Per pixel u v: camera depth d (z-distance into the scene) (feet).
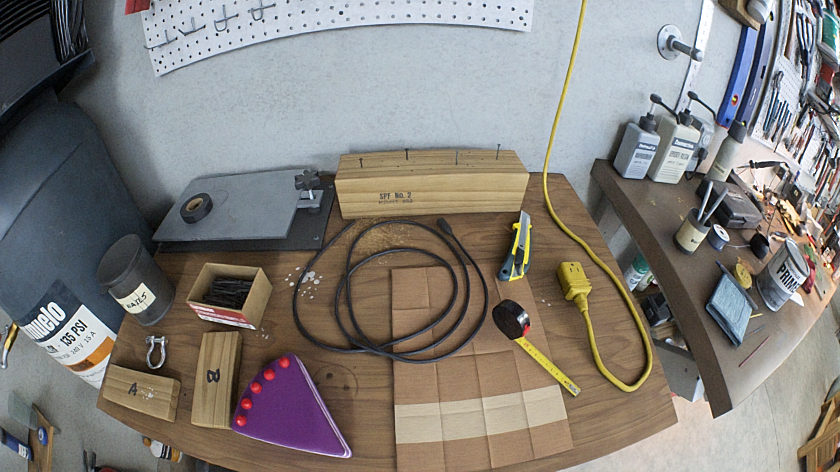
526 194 1.968
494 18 1.326
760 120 1.444
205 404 0.913
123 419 0.782
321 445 0.793
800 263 0.734
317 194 1.759
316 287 1.438
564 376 1.077
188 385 1.008
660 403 0.931
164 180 2.018
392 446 0.932
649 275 2.790
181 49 1.226
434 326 1.285
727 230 1.525
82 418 1.276
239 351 1.147
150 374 0.947
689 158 1.699
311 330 1.271
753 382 0.708
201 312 1.201
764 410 2.242
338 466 0.864
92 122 1.111
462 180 1.633
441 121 1.894
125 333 1.125
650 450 2.715
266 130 1.844
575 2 1.247
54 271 0.785
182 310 1.288
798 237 1.481
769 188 2.047
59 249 0.820
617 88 1.645
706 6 0.941
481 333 1.257
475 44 1.511
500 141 2.010
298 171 1.938
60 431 0.840
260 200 1.720
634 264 2.752
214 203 1.709
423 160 1.705
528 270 1.512
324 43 1.462
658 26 1.229
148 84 1.380
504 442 0.920
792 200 1.806
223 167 2.018
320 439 0.806
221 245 1.605
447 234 1.696
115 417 0.770
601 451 0.843
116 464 1.476
